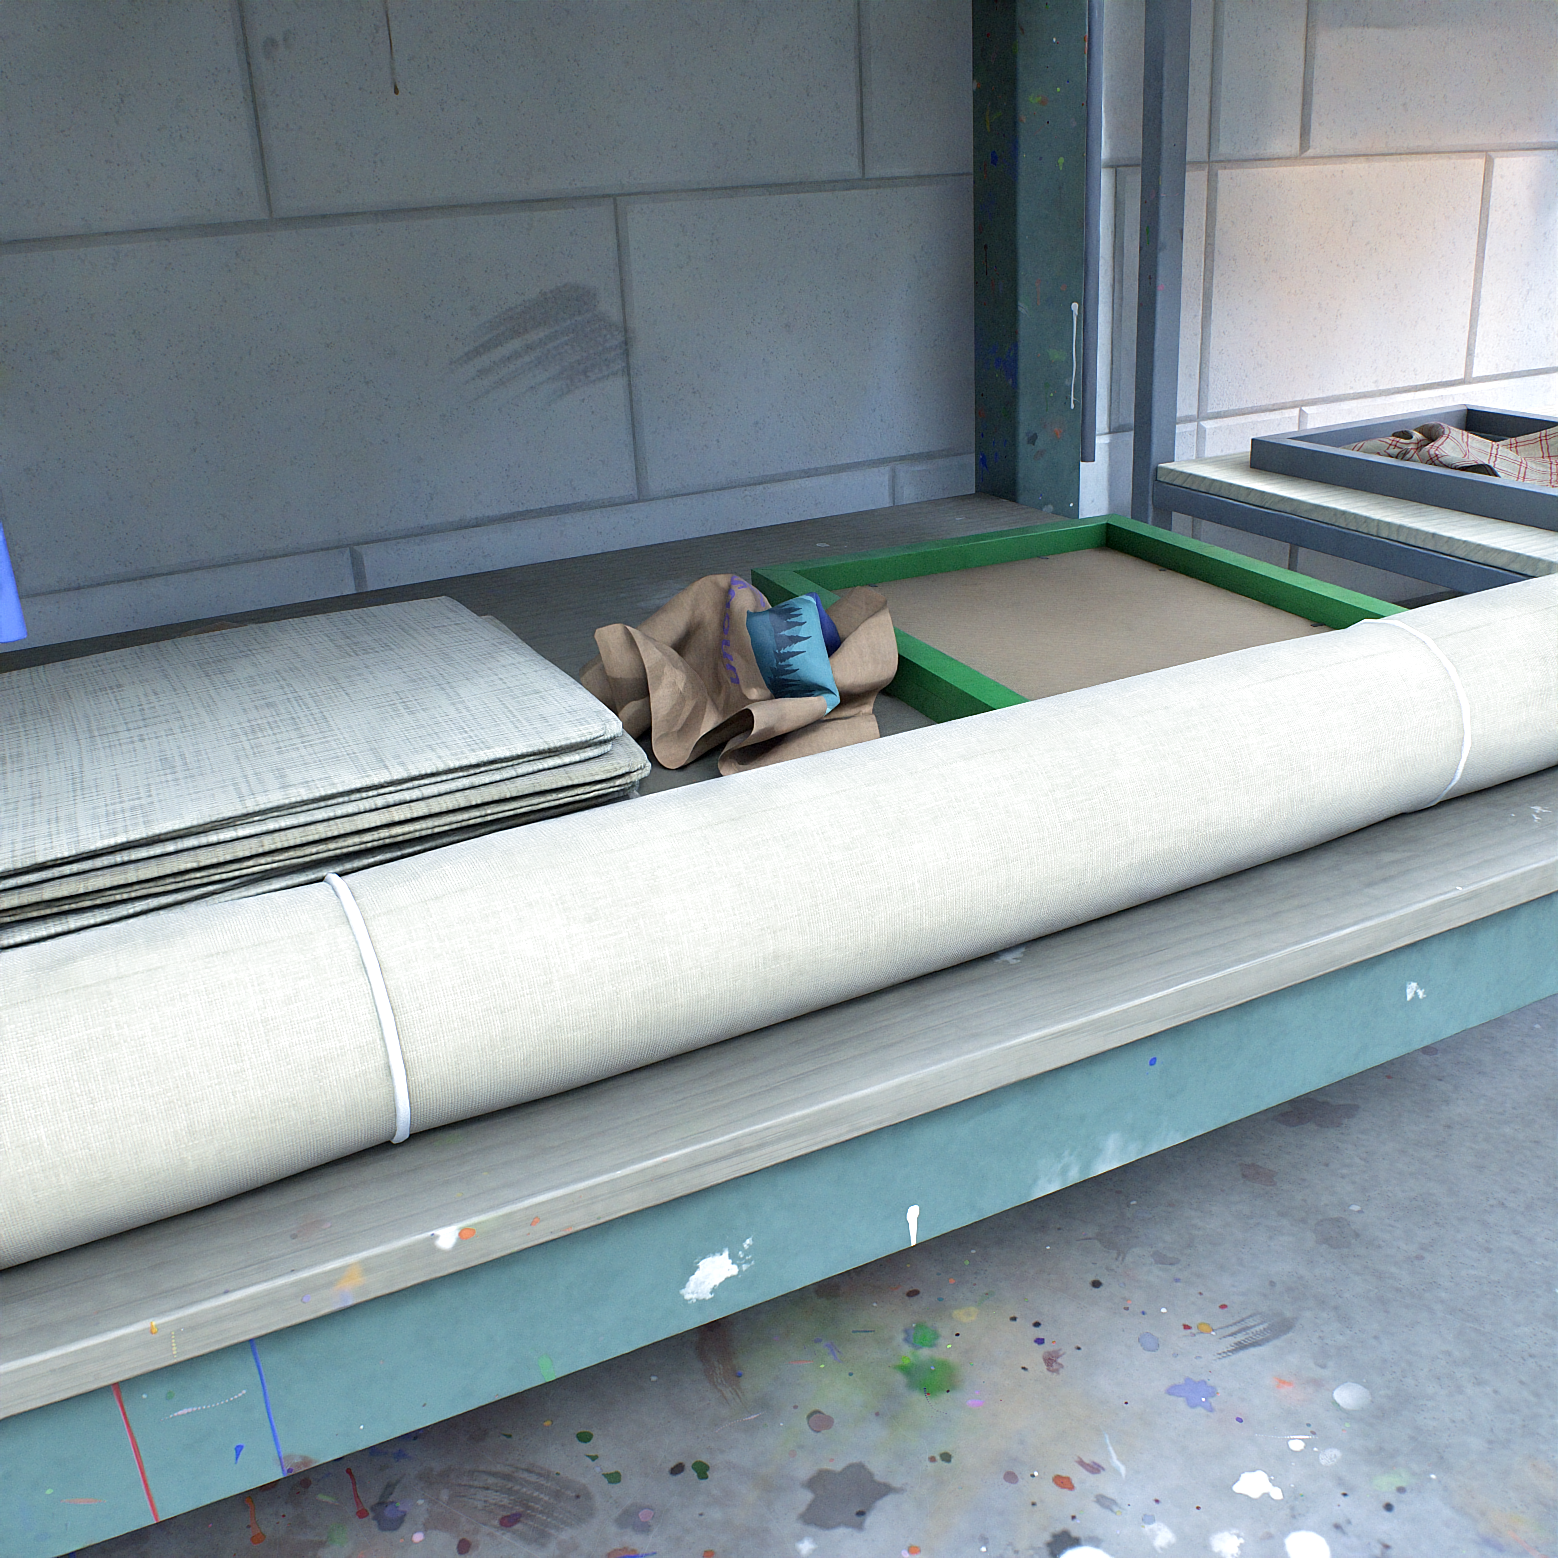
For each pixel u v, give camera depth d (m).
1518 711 0.677
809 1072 0.531
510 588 1.154
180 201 1.080
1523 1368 0.695
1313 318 1.575
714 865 0.513
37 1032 0.426
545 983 0.483
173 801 0.658
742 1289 0.544
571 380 1.251
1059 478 1.356
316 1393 0.478
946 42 1.298
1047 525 1.138
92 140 1.042
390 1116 0.474
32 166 1.031
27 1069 0.421
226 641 0.875
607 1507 0.651
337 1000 0.458
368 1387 0.486
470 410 1.222
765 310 1.306
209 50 1.056
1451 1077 0.914
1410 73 1.528
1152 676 0.632
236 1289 0.440
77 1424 0.444
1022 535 1.114
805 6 1.234
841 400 1.365
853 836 0.534
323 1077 0.455
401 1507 0.655
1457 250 1.633
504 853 0.502
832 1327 0.747
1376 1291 0.749
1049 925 0.588
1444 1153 0.847
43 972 0.441
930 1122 0.558
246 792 0.664
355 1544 0.638
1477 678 0.668
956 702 0.817
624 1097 0.523
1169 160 1.353
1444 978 0.669
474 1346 0.500
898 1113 0.529
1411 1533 0.615
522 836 0.513
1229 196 1.479
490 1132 0.507
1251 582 0.999
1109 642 0.929
